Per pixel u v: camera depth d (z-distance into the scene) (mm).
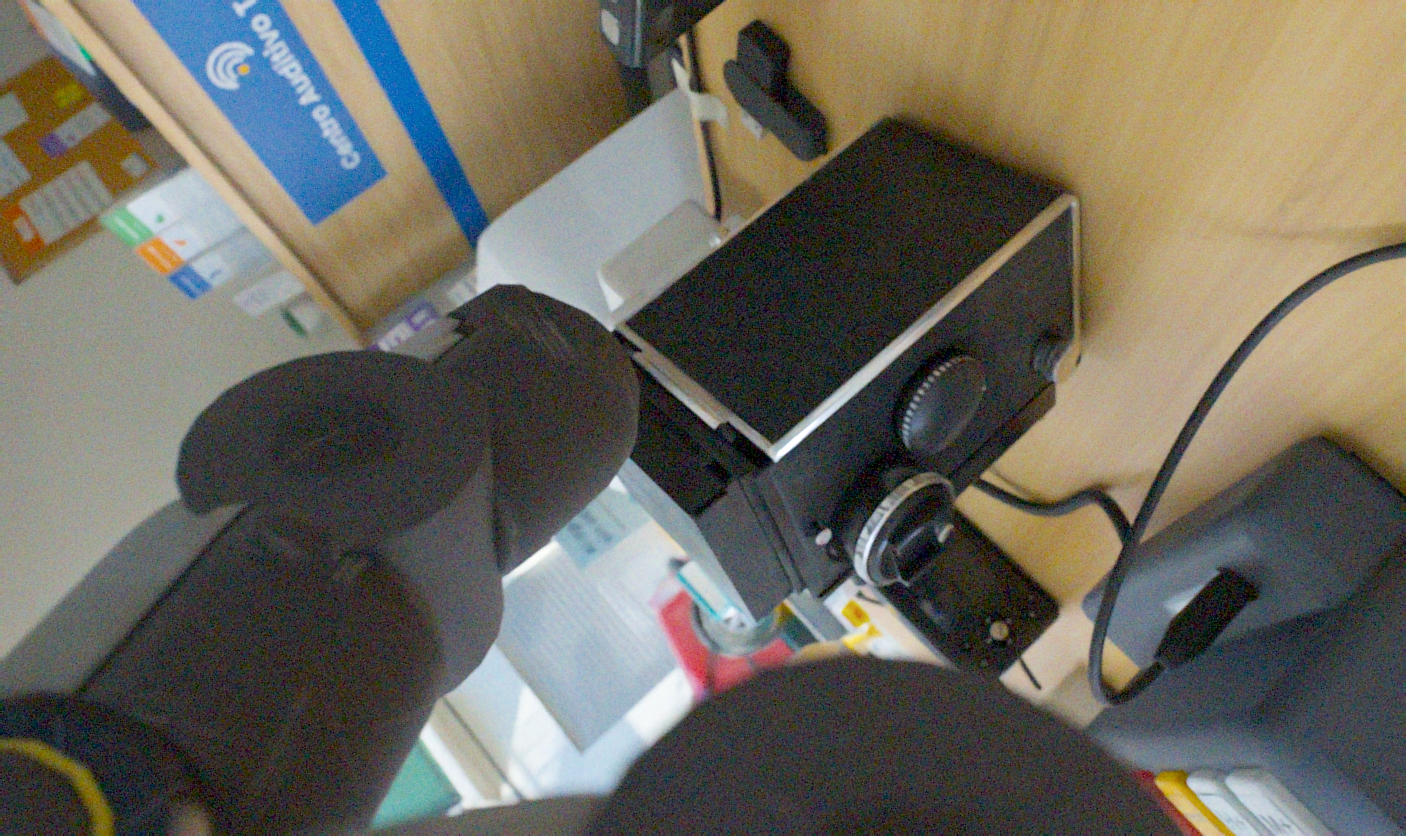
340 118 2005
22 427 2542
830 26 306
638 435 255
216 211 2012
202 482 77
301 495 77
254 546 71
